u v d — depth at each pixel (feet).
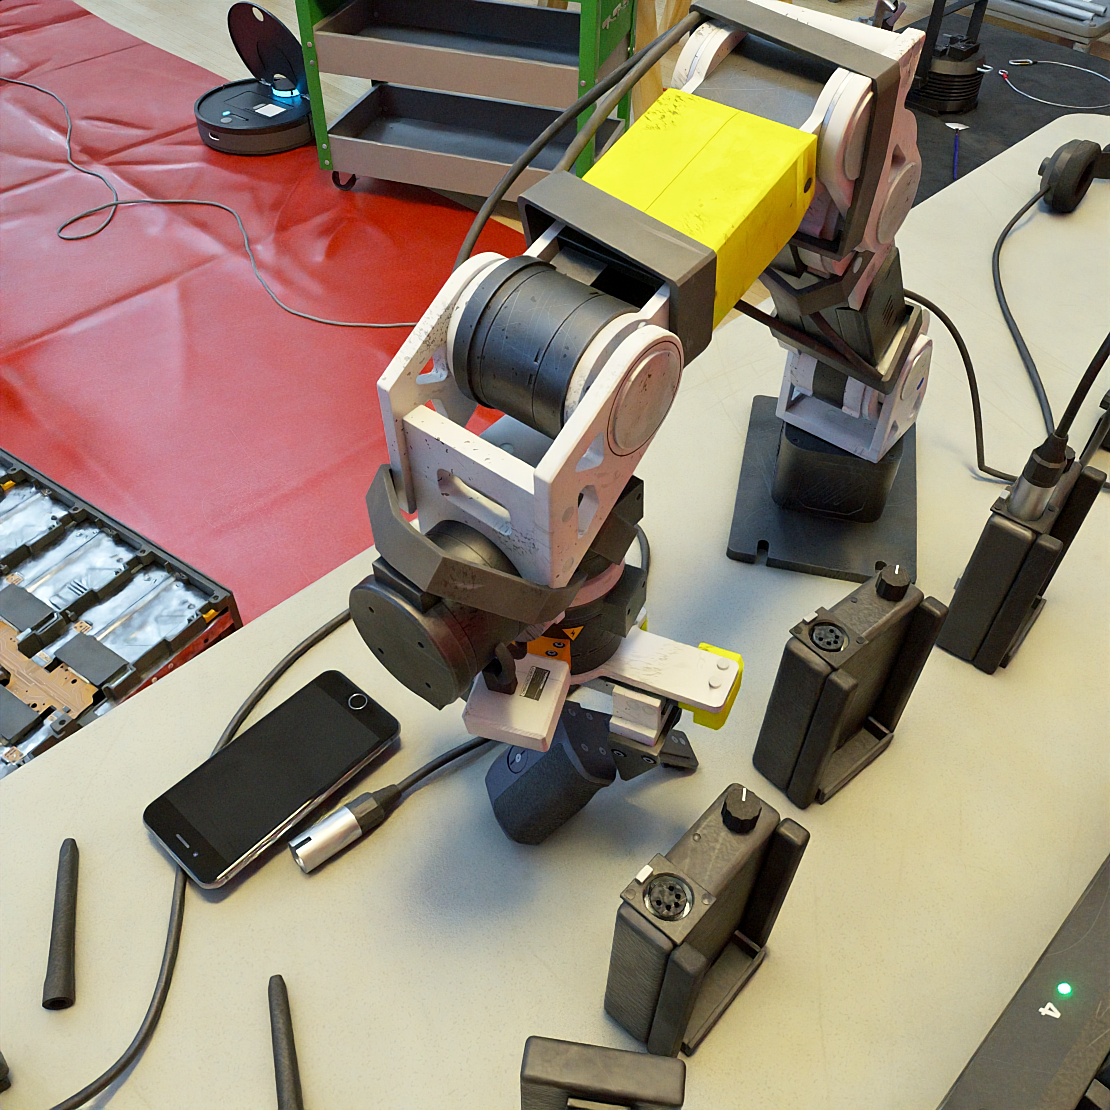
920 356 2.035
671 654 1.534
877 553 2.280
